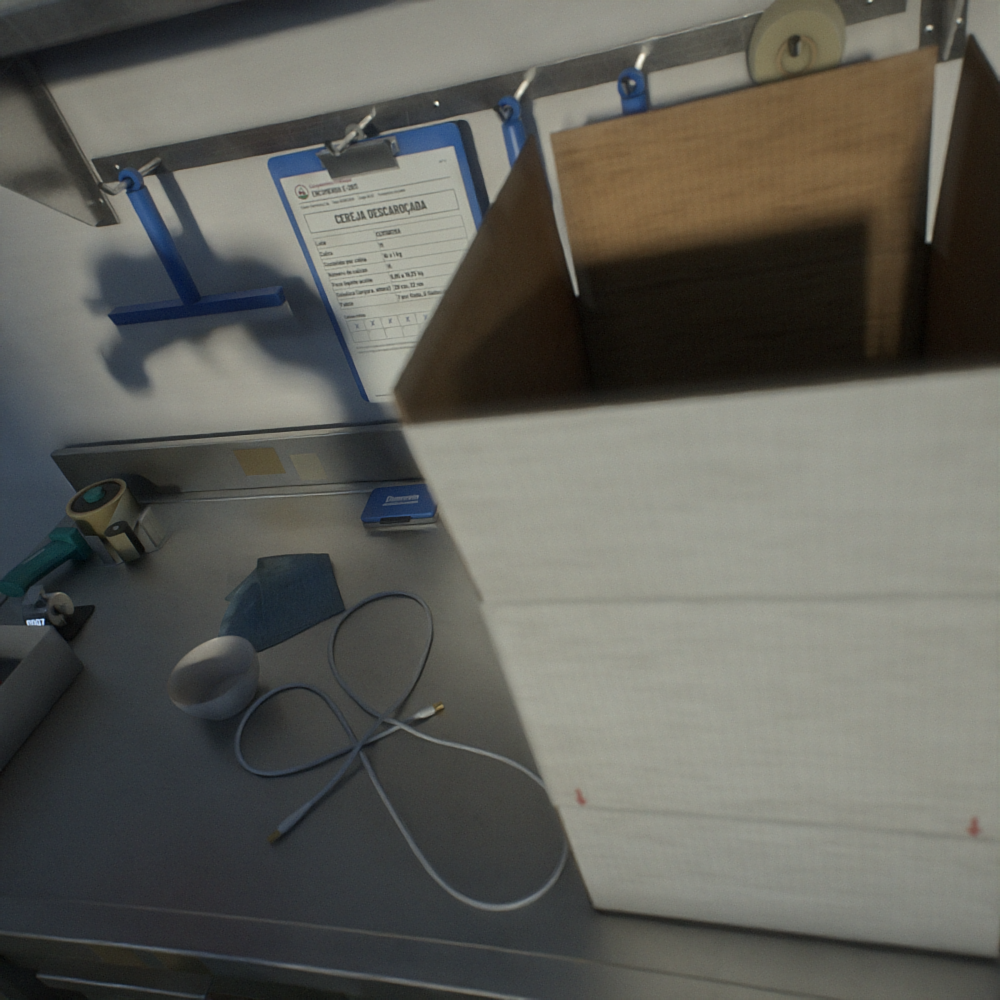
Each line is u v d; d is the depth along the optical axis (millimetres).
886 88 661
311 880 816
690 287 777
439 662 985
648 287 785
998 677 467
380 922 767
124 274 1213
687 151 714
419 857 799
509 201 644
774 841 606
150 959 817
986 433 366
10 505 1596
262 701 1008
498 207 620
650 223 753
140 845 898
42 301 1278
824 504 410
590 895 712
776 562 445
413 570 1123
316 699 990
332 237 1035
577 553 469
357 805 865
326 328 1190
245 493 1367
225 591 1190
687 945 690
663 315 799
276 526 1281
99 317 1272
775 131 692
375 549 1178
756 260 750
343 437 1260
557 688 555
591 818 640
